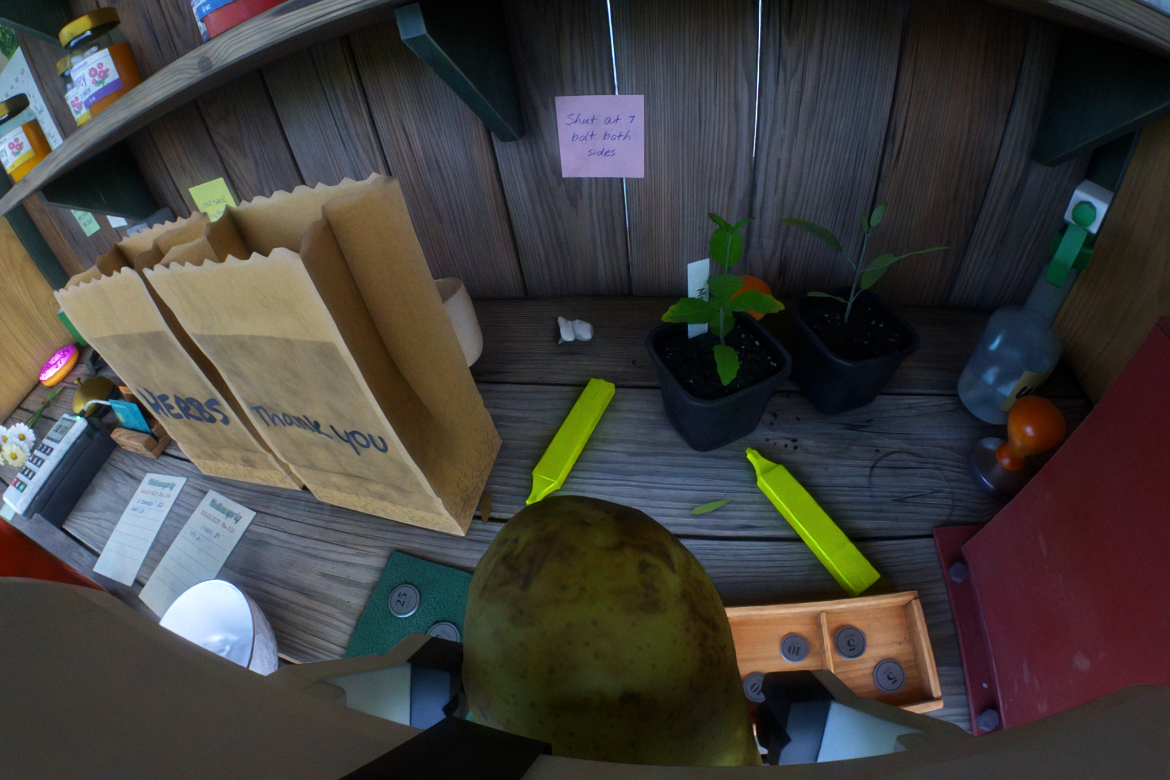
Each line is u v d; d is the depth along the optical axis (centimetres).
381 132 40.9
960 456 31.1
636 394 40.4
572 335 44.4
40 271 57.3
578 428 36.8
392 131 40.7
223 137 41.7
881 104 32.3
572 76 35.5
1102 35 16.7
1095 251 30.5
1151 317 23.9
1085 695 11.6
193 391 27.7
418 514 31.1
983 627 21.0
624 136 38.9
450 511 29.7
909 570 25.6
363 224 21.0
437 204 46.4
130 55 25.7
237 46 18.6
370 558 30.8
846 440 34.1
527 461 36.3
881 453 32.7
